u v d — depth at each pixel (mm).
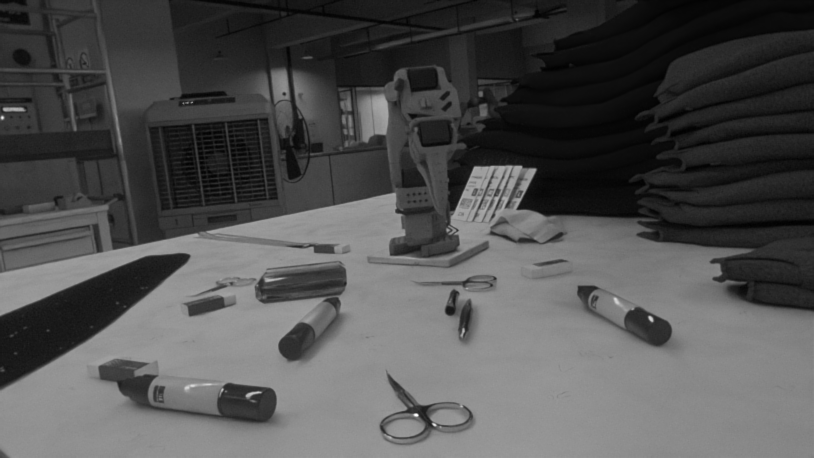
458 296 654
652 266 740
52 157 3397
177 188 4168
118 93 4288
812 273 521
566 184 1174
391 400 431
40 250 2788
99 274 985
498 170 1201
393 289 735
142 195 4459
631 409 388
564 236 973
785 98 731
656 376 433
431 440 371
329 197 7875
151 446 393
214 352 563
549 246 907
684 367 444
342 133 19989
